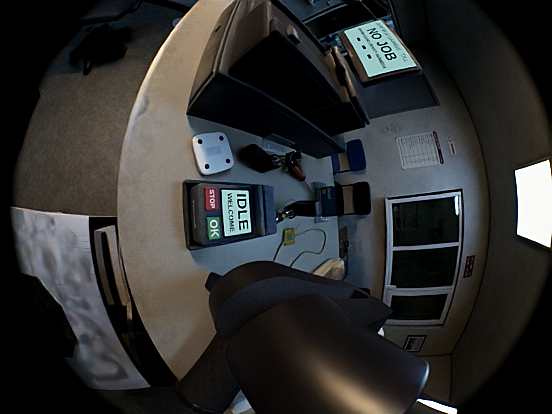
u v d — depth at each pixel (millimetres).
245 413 139
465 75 640
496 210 689
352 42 308
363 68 305
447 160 1260
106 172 541
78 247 111
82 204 394
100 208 501
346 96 224
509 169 412
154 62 140
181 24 154
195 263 197
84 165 403
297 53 128
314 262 448
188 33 174
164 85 165
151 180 161
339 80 228
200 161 210
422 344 1113
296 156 264
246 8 156
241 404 142
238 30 143
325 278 53
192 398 66
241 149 287
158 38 634
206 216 182
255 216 239
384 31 236
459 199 1194
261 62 138
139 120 142
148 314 121
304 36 176
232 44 149
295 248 383
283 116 254
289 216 314
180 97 190
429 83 1240
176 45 163
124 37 353
